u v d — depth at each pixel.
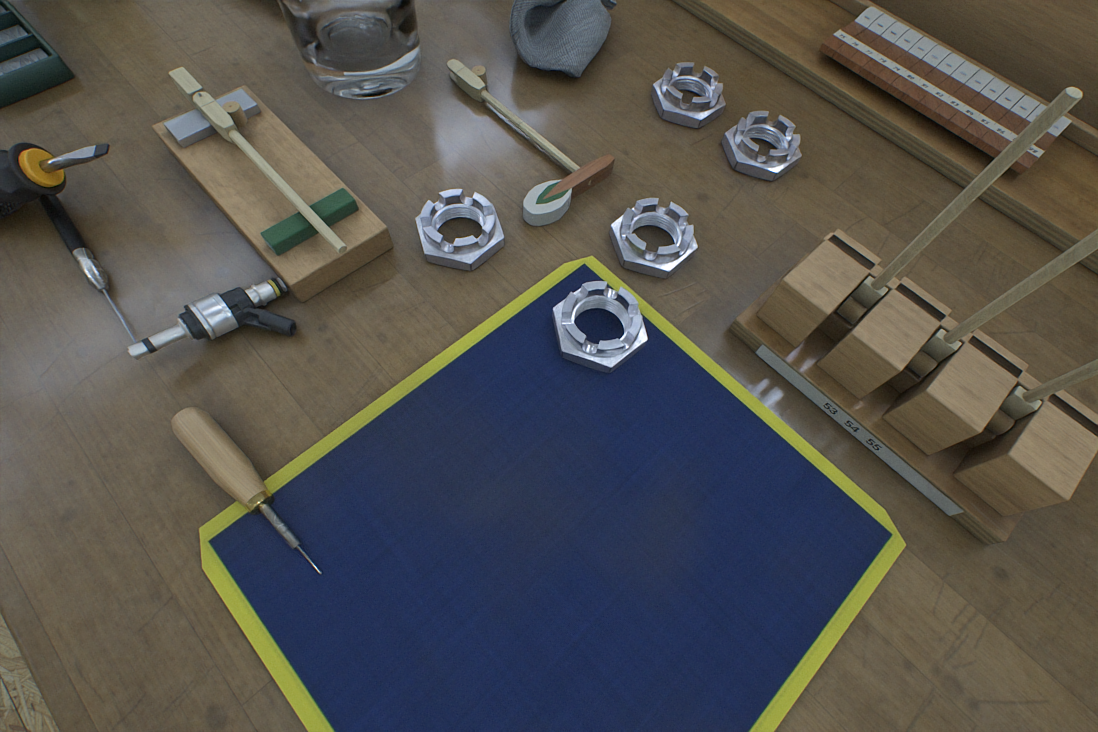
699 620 0.232
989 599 0.247
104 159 0.326
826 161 0.369
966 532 0.260
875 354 0.249
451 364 0.278
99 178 0.319
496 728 0.210
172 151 0.312
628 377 0.282
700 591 0.238
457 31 0.403
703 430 0.272
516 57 0.395
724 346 0.297
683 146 0.365
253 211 0.294
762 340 0.287
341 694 0.212
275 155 0.313
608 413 0.272
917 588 0.247
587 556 0.241
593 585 0.236
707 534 0.249
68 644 0.215
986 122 0.358
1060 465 0.229
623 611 0.232
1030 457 0.229
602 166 0.337
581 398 0.275
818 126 0.384
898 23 0.398
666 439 0.268
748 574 0.242
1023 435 0.234
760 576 0.242
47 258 0.293
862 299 0.269
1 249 0.293
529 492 0.252
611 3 0.400
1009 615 0.244
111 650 0.215
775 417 0.278
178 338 0.262
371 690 0.213
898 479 0.270
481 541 0.241
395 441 0.258
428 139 0.352
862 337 0.251
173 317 0.282
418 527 0.241
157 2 0.394
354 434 0.258
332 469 0.250
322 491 0.246
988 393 0.242
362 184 0.331
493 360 0.281
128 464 0.247
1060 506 0.269
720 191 0.349
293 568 0.230
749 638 0.231
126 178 0.321
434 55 0.389
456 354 0.281
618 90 0.386
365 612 0.225
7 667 0.913
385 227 0.296
